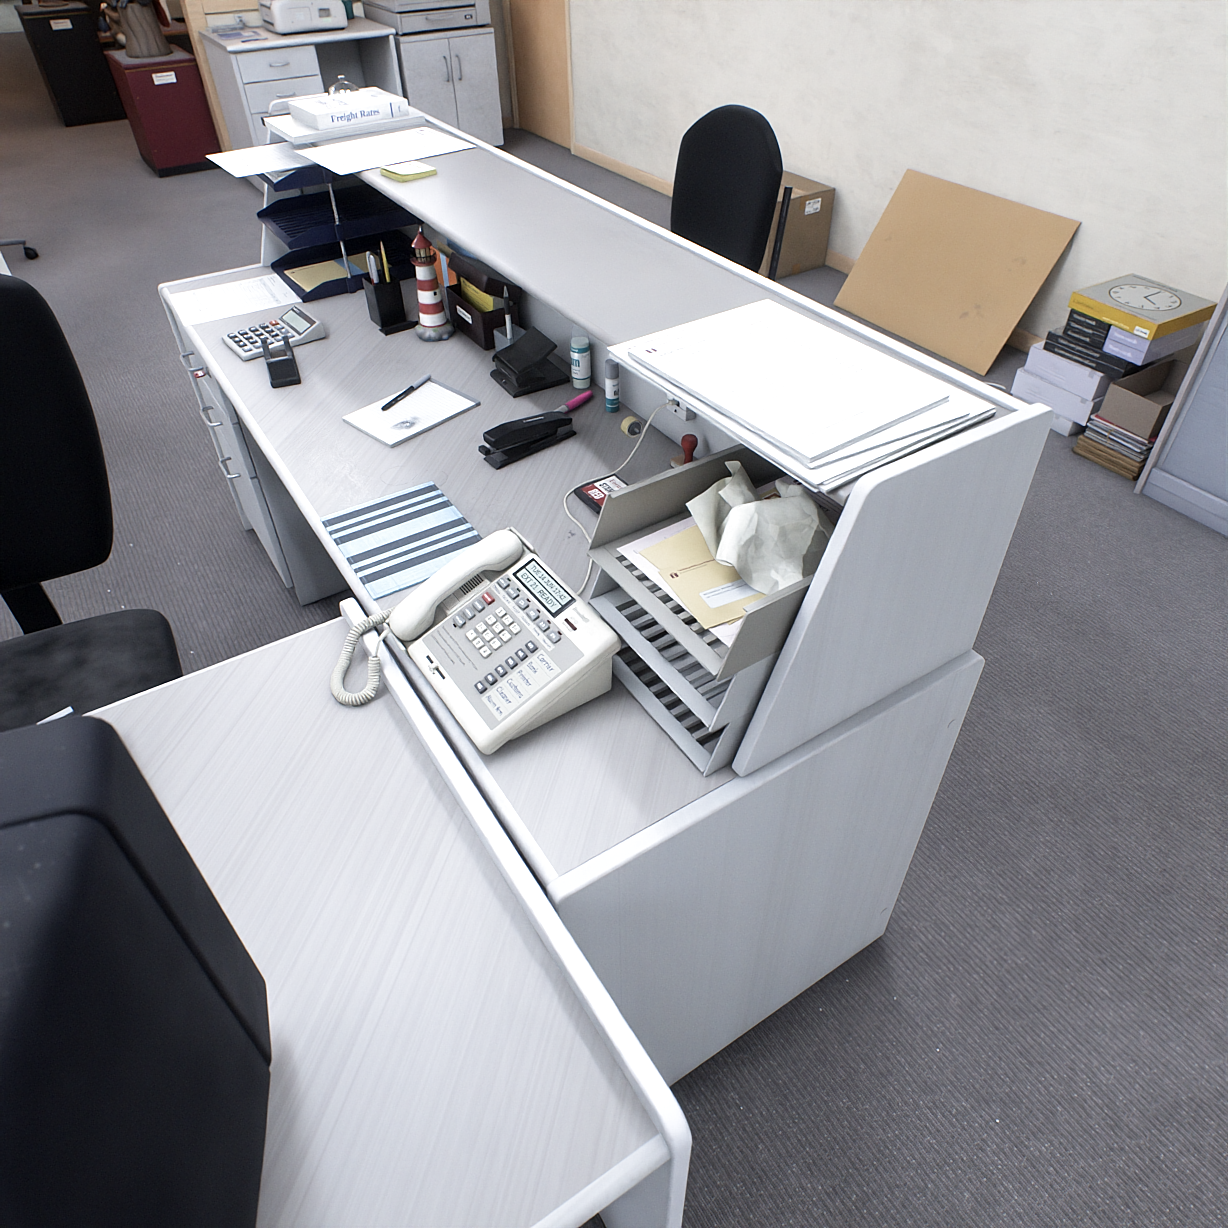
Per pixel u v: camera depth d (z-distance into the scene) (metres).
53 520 1.473
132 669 1.496
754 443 0.885
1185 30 2.637
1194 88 2.672
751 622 0.874
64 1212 0.460
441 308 1.866
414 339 1.898
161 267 4.269
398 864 0.958
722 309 1.160
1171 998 1.547
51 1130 0.454
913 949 1.620
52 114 6.717
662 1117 0.741
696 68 4.469
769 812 1.051
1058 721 2.030
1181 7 2.624
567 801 0.984
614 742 1.048
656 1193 0.871
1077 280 3.199
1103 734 2.000
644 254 1.316
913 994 1.558
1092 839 1.792
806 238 4.020
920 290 3.534
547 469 1.502
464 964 0.872
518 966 0.870
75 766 0.513
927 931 1.647
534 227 1.413
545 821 0.965
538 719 1.053
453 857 0.964
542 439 1.543
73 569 1.544
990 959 1.604
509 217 1.451
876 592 0.932
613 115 5.209
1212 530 2.575
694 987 1.244
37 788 0.499
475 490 1.456
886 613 0.970
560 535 1.359
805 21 3.794
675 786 0.998
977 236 3.379
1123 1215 1.306
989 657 2.190
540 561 1.147
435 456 1.537
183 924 0.591
